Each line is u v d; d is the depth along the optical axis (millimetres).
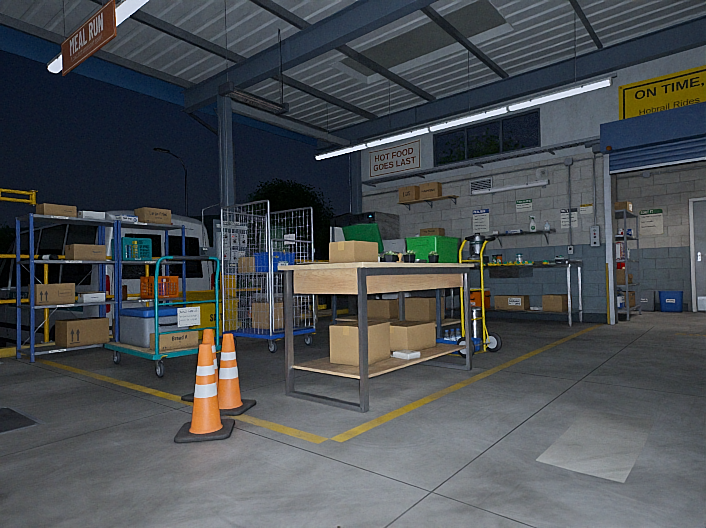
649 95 6548
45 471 1980
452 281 3591
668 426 2363
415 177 9014
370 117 9410
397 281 2992
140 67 7159
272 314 4720
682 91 6316
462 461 1948
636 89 6646
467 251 8223
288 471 1885
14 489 1826
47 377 3897
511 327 6535
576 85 5680
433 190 8395
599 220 6880
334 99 8550
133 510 1618
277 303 5298
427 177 8841
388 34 6407
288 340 3067
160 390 3311
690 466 1894
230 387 2748
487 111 6373
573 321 7107
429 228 8063
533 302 7488
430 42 6911
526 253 7557
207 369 2358
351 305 8884
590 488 1704
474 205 8137
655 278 8805
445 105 8369
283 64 6216
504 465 1904
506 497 1640
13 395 3322
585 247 6999
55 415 2789
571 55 7219
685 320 7077
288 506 1604
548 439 2189
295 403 2873
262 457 2037
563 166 7199
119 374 3918
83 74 6723
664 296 8477
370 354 3046
